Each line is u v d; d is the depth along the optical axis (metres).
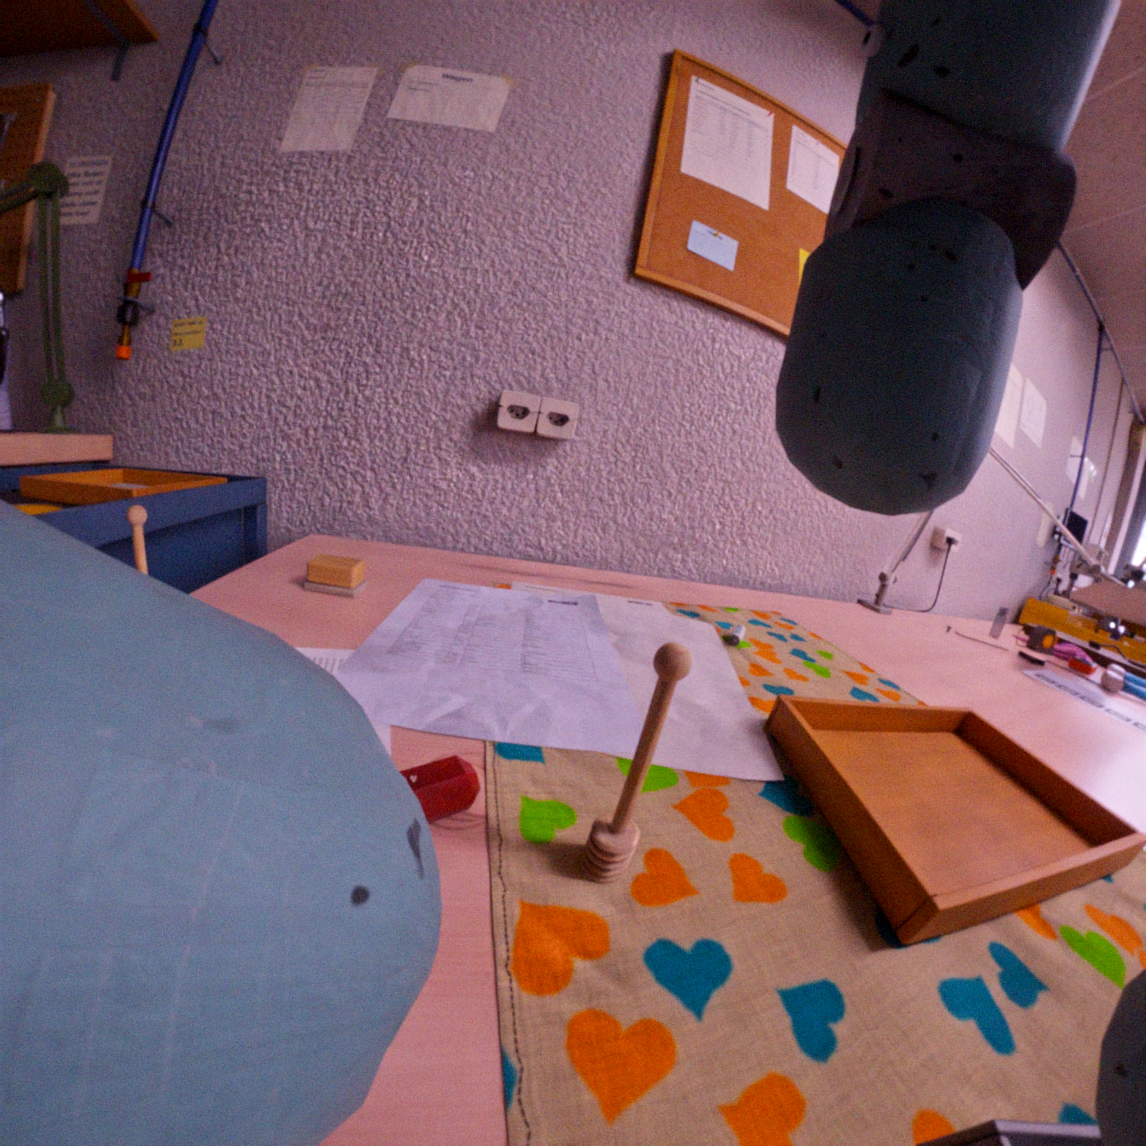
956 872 0.120
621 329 0.616
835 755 0.227
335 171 0.427
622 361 0.633
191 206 0.376
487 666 0.290
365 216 0.470
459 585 0.461
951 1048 0.053
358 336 0.537
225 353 0.486
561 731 0.230
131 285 0.350
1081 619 1.055
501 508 0.670
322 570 0.350
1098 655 0.669
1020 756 0.191
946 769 0.207
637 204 0.545
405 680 0.248
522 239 0.537
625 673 0.320
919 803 0.174
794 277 0.621
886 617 0.739
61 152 0.250
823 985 0.085
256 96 0.332
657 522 0.731
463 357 0.584
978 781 0.190
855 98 0.495
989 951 0.081
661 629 0.437
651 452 0.690
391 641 0.296
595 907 0.120
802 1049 0.065
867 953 0.094
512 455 0.648
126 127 0.278
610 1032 0.074
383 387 0.572
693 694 0.301
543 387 0.624
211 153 0.351
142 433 0.480
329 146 0.406
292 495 0.588
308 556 0.452
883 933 0.101
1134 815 0.132
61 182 0.233
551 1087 0.057
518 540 0.692
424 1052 0.061
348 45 0.334
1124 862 0.092
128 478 0.408
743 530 0.772
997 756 0.212
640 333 0.623
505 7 0.354
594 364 0.627
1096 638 0.832
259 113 0.347
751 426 0.711
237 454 0.544
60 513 0.162
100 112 0.249
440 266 0.528
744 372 0.676
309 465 0.581
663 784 0.197
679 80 0.449
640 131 0.493
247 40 0.281
